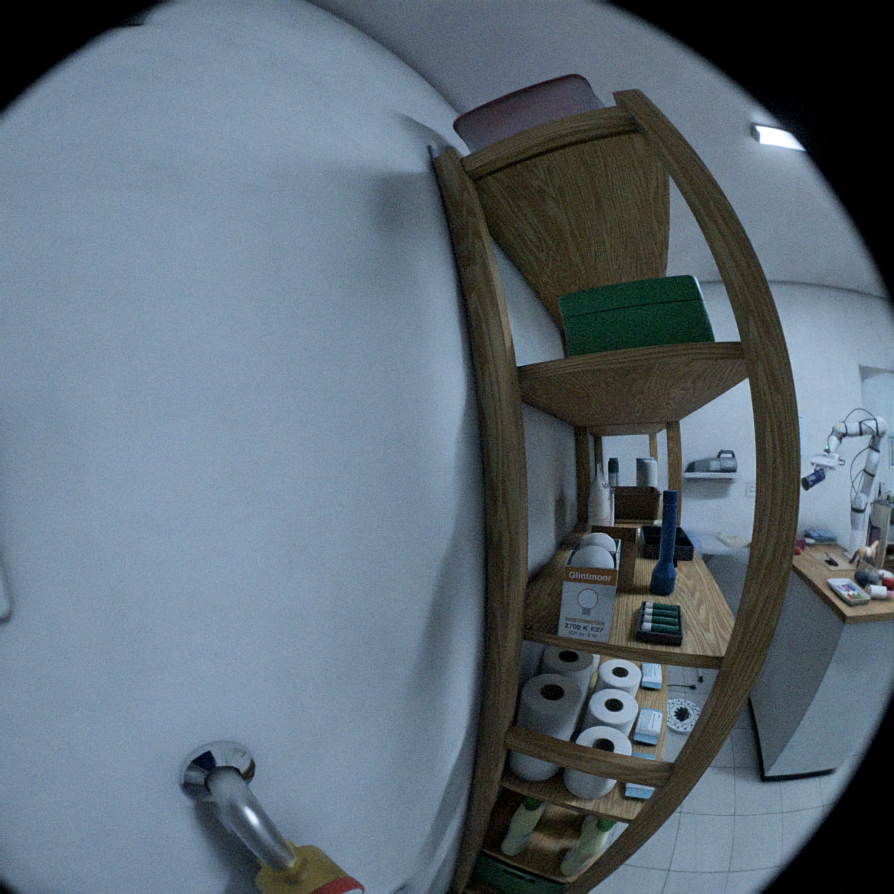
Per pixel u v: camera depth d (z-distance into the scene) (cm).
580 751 28.9
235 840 12.1
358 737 21.3
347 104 17.6
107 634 9.8
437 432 28.5
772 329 10.3
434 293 28.6
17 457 6.9
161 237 10.2
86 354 8.9
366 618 22.0
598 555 30.8
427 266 27.8
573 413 59.2
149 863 6.9
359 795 21.2
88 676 8.7
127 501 11.0
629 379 29.3
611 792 29.4
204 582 13.7
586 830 32.4
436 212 30.0
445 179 29.7
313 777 17.8
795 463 11.2
